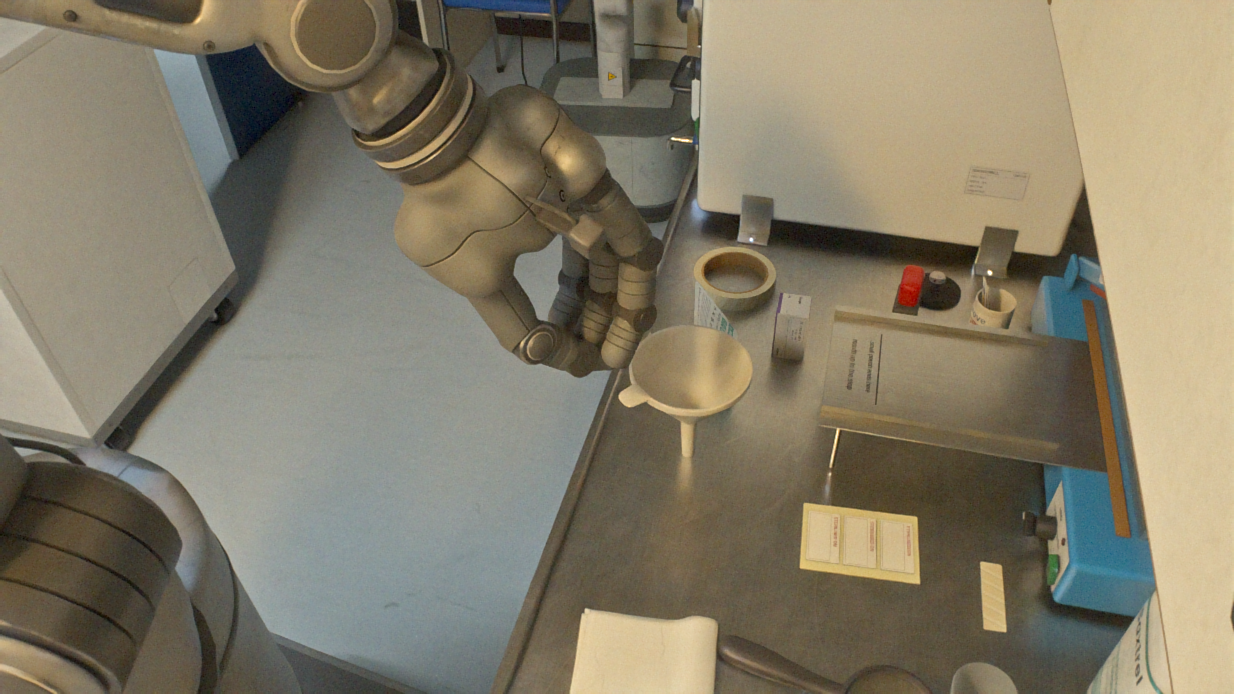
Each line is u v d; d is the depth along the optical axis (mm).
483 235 616
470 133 575
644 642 792
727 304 1105
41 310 1832
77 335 1937
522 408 2235
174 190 2170
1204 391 194
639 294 719
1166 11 254
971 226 1130
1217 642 169
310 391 2297
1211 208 204
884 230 1166
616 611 821
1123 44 294
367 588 1879
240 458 2143
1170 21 250
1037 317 1034
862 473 925
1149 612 636
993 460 932
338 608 1847
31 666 501
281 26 483
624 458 949
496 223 599
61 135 1813
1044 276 1039
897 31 993
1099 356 937
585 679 768
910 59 1010
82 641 512
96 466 872
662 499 910
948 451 942
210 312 2373
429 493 2054
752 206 1190
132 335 2104
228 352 2410
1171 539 198
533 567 1907
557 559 862
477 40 3613
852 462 936
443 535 1971
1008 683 758
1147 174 253
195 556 795
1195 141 220
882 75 1031
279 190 2966
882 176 1116
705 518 892
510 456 2126
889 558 850
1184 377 206
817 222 1185
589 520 894
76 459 598
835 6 993
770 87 1076
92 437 2023
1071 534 785
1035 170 1058
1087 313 985
